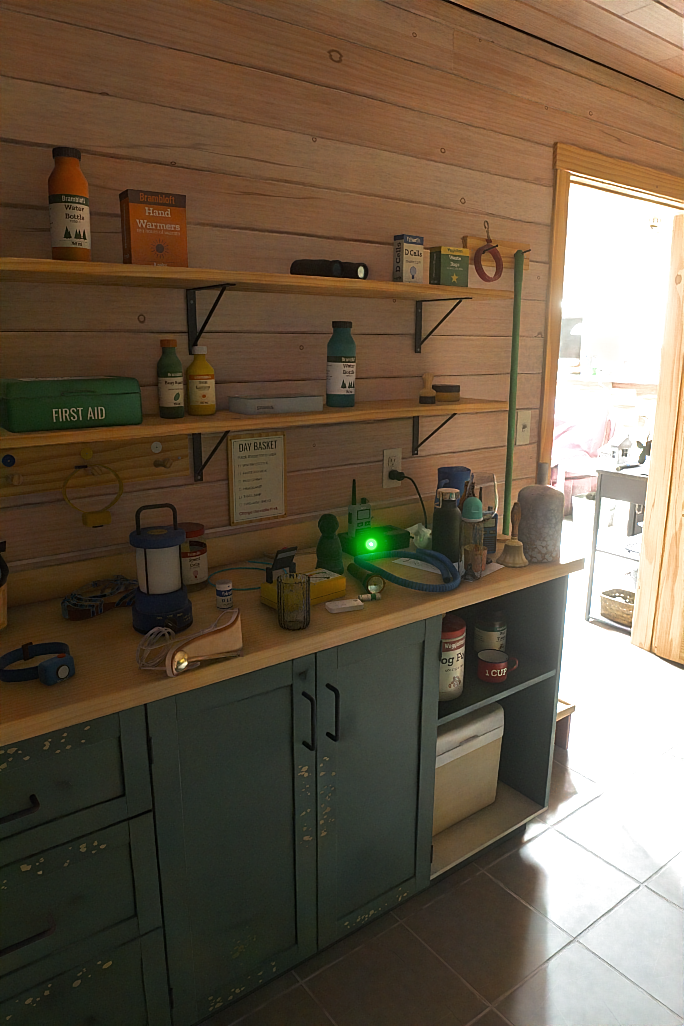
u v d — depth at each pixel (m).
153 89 1.468
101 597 1.440
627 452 5.352
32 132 1.349
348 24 1.710
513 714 2.103
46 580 1.519
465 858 1.863
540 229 2.263
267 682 1.326
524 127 2.134
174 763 1.237
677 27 1.998
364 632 1.426
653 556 3.268
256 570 1.739
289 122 1.669
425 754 1.644
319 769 1.450
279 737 1.378
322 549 1.687
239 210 1.638
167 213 1.390
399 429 2.066
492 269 2.167
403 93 1.846
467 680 1.884
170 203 1.389
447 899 1.838
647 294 9.544
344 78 1.733
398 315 1.982
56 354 1.459
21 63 1.313
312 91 1.689
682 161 2.671
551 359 2.395
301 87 1.669
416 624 1.539
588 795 2.268
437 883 1.894
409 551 1.901
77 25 1.364
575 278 10.788
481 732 1.962
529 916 1.778
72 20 1.350
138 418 1.376
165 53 1.468
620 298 10.156
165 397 1.477
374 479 2.045
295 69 1.651
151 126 1.481
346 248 1.835
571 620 3.730
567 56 2.188
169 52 1.472
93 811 1.161
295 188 1.713
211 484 1.736
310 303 1.803
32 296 1.410
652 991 1.555
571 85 2.223
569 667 3.183
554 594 1.920
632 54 2.201
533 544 1.797
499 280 2.195
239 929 1.414
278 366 1.783
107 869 1.205
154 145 1.493
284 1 1.600
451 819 1.968
